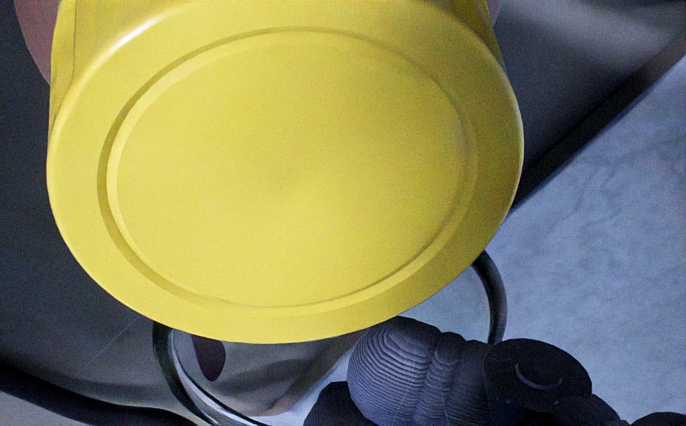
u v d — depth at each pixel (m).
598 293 0.286
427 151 0.116
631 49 0.250
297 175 0.116
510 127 0.115
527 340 0.168
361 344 0.167
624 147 0.257
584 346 0.298
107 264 0.121
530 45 0.247
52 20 0.132
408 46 0.108
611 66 0.252
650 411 0.318
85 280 0.276
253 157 0.114
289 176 0.116
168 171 0.114
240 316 0.128
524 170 0.268
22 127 0.246
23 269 0.272
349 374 0.167
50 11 0.131
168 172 0.114
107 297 0.280
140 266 0.122
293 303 0.127
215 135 0.112
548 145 0.264
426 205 0.120
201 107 0.110
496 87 0.112
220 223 0.119
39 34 0.136
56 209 0.116
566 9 0.242
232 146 0.113
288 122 0.112
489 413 0.160
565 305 0.287
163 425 0.271
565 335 0.294
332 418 0.177
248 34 0.106
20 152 0.251
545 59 0.249
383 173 0.117
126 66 0.106
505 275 0.279
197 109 0.110
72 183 0.114
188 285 0.124
